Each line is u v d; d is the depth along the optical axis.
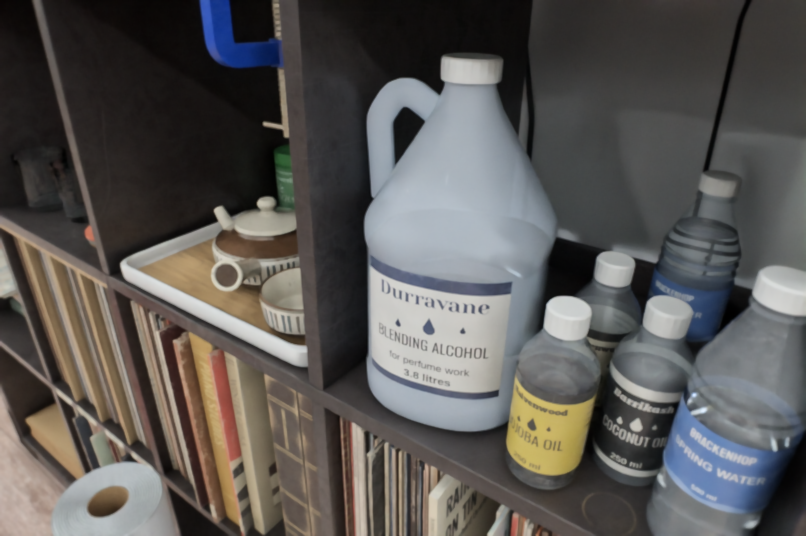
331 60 0.391
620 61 0.622
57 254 0.760
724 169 0.601
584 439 0.391
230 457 0.687
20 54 0.839
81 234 0.792
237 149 0.790
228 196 0.801
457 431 0.458
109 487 0.708
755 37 0.541
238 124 0.779
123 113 0.640
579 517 0.385
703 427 0.313
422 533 0.525
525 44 0.642
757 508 0.319
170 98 0.683
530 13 0.630
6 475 1.325
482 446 0.443
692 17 0.566
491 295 0.390
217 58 0.385
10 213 0.858
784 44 0.529
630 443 0.390
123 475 0.727
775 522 0.331
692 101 0.595
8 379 1.306
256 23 0.756
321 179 0.418
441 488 0.456
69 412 1.074
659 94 0.612
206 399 0.675
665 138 0.625
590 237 0.723
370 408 0.481
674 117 0.611
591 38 0.631
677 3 0.569
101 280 0.701
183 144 0.716
